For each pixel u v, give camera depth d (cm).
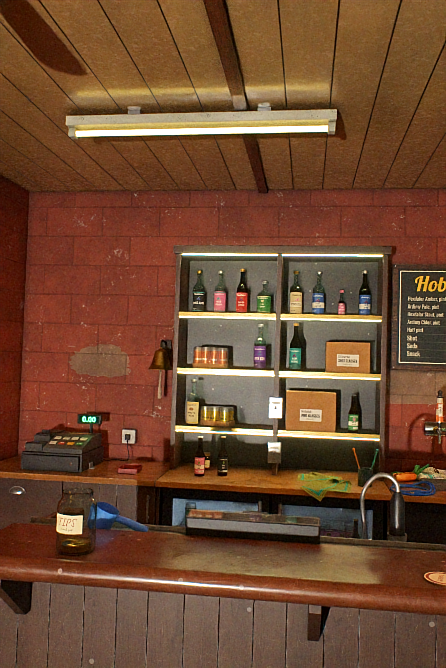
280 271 369.7
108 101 267.9
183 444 399.8
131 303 410.3
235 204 404.0
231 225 403.7
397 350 383.6
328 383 389.2
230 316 372.6
